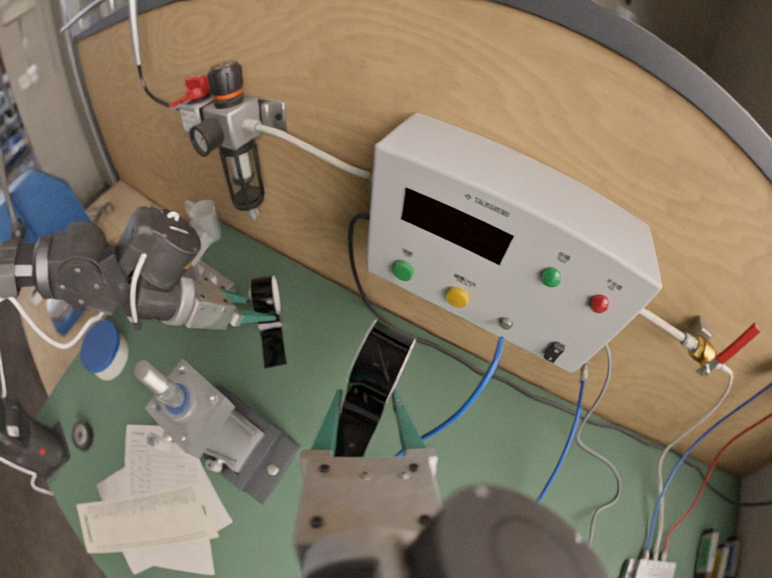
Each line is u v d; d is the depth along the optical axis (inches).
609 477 14.32
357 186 15.50
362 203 16.13
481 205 8.95
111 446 12.79
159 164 25.34
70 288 7.14
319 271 22.71
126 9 12.46
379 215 11.32
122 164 31.64
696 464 13.64
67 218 18.52
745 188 5.35
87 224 8.04
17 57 26.64
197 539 11.05
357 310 20.67
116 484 11.50
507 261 9.79
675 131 6.41
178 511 11.73
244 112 13.36
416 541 2.22
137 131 23.57
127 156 28.93
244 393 16.57
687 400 12.23
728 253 7.04
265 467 13.96
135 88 18.97
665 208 8.18
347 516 4.85
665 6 29.29
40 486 26.04
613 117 7.59
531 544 2.11
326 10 9.69
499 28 7.71
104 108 24.59
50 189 15.72
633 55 5.71
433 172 9.05
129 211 30.87
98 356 14.41
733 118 4.41
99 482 11.16
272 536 12.10
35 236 15.20
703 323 9.01
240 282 21.12
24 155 82.58
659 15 31.71
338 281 22.31
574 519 12.95
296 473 14.33
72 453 11.49
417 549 2.07
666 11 29.91
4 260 4.87
